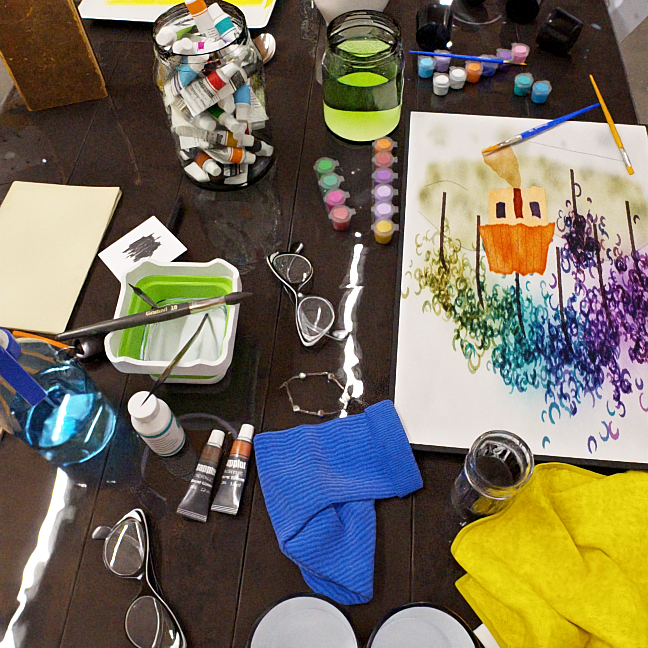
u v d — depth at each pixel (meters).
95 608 0.532
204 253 0.725
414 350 0.630
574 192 0.730
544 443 0.576
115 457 0.602
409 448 0.572
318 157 0.798
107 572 0.547
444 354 0.627
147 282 0.632
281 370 0.644
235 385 0.637
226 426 0.615
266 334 0.667
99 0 0.984
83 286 0.707
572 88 0.851
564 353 0.622
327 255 0.717
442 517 0.562
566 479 0.566
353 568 0.526
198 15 0.648
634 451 0.568
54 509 0.577
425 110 0.812
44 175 0.800
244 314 0.680
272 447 0.584
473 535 0.536
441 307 0.655
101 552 0.556
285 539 0.537
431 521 0.561
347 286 0.694
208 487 0.571
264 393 0.632
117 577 0.545
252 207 0.758
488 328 0.640
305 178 0.780
